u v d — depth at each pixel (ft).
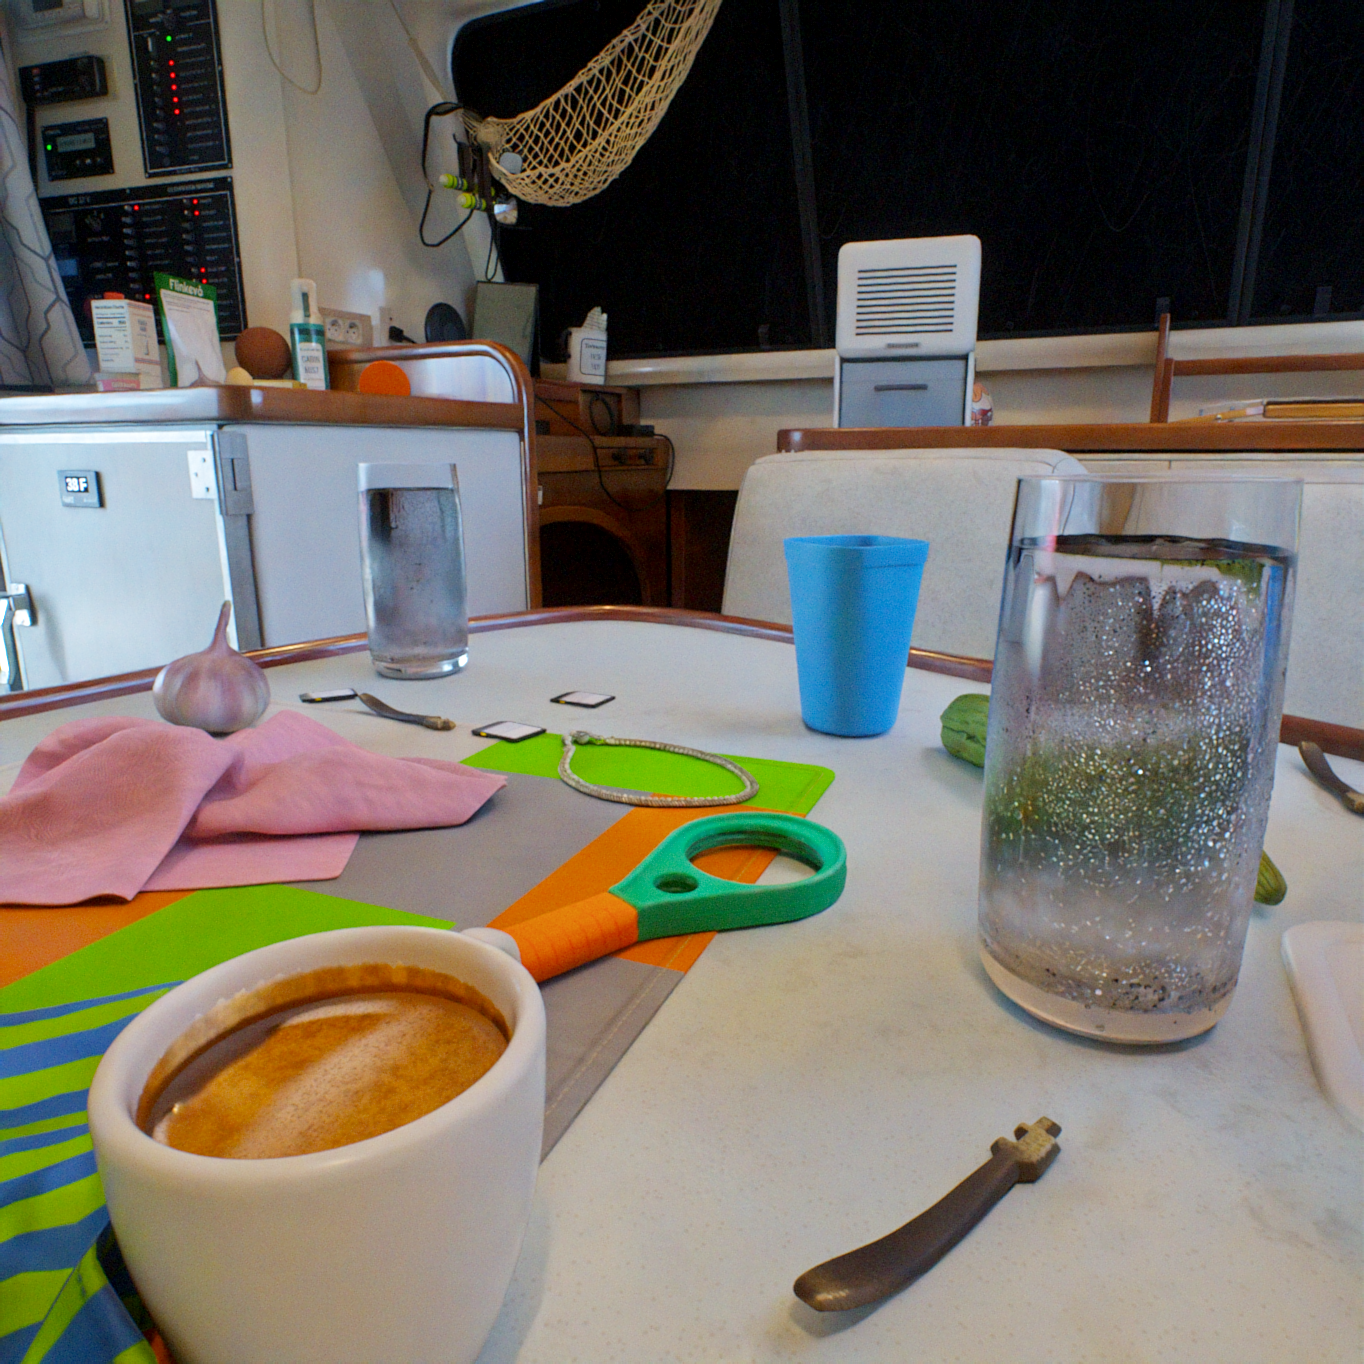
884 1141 0.673
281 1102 0.482
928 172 6.257
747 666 2.162
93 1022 0.753
